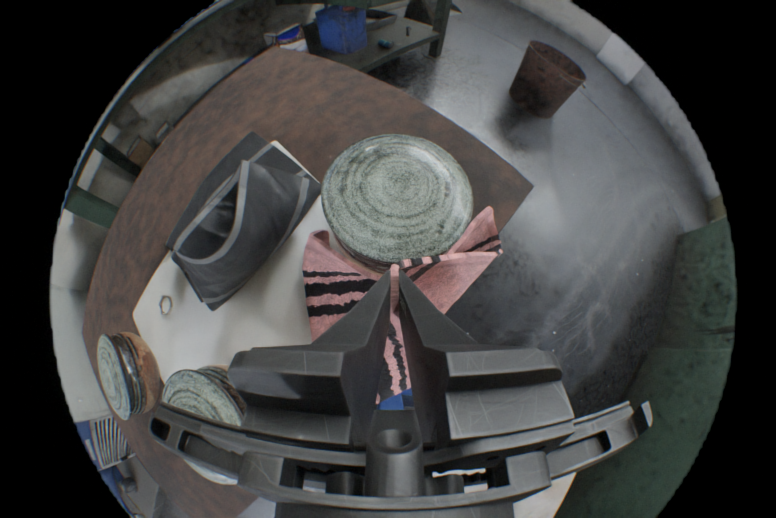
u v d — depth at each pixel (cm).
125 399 14.7
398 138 17.3
